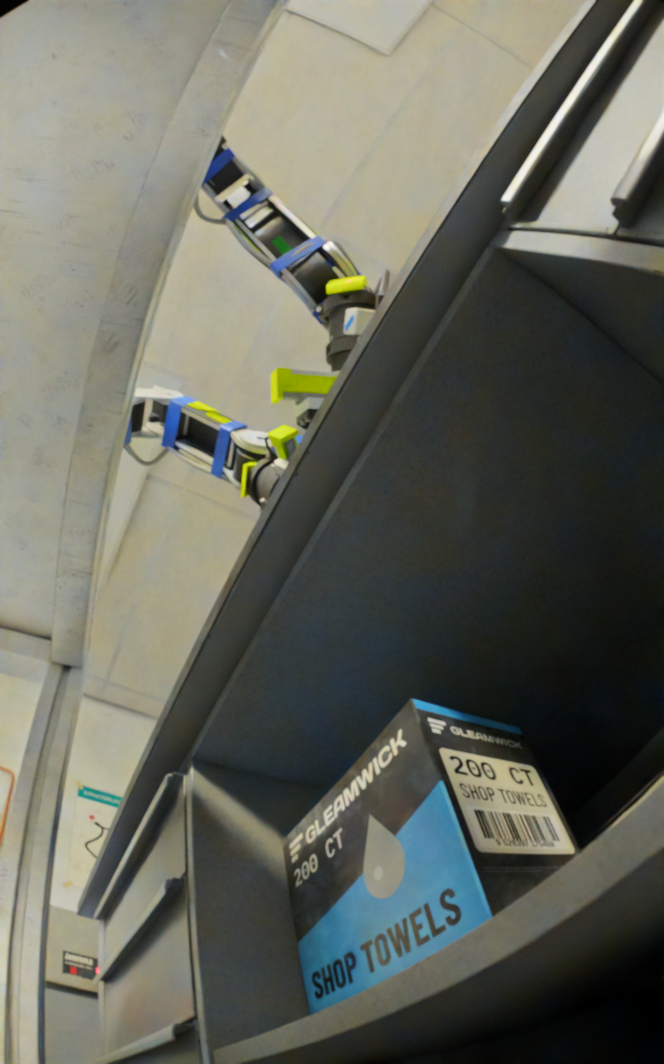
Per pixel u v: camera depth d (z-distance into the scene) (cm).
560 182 31.9
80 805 227.9
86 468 43.7
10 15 22.6
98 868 73.6
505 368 42.9
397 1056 33.7
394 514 48.0
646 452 49.2
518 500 49.4
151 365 206.8
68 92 29.5
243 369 216.6
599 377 44.5
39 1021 22.5
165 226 35.2
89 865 203.4
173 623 272.4
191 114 30.7
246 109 161.0
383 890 37.3
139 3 25.9
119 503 234.0
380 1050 28.7
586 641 60.9
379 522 48.1
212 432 82.3
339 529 47.8
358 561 49.8
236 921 44.1
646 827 14.4
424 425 44.3
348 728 60.7
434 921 31.5
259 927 44.7
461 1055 38.0
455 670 58.9
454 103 169.5
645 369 44.7
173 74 30.9
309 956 40.6
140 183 35.8
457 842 33.5
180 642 279.0
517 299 40.0
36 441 45.1
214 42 27.5
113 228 37.3
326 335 215.7
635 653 64.2
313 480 47.1
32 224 35.3
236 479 75.5
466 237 38.5
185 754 61.5
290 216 62.8
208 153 34.9
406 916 33.9
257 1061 26.4
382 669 56.9
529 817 38.6
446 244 38.6
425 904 33.0
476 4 141.3
